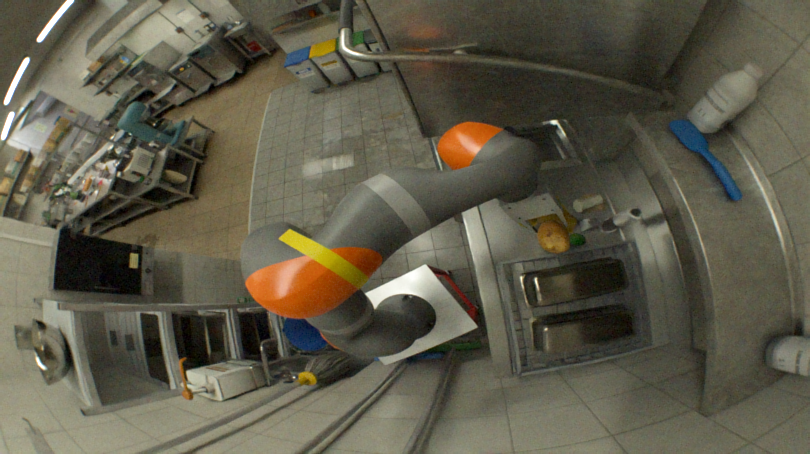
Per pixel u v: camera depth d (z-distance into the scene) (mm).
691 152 375
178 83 3103
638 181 826
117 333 827
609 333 682
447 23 333
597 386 562
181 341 998
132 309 640
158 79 2815
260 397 742
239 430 466
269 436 456
